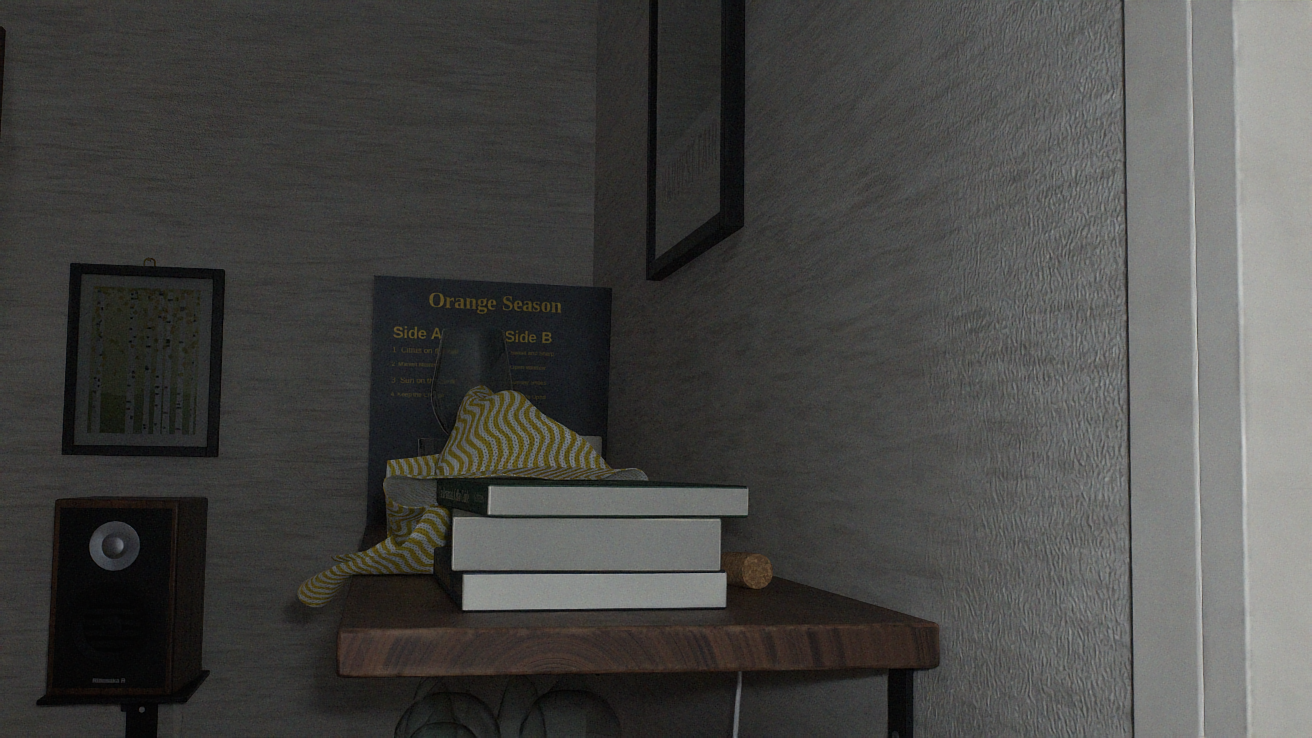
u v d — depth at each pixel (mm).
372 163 1882
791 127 992
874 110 822
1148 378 494
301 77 1870
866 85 837
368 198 1877
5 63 1794
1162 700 479
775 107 1035
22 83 1796
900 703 732
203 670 1781
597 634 657
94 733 1756
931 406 723
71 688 1575
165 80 1833
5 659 1741
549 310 1733
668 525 730
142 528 1594
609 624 665
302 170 1862
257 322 1835
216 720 1787
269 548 1817
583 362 1752
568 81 1947
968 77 689
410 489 943
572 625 659
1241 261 443
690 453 1288
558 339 1739
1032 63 620
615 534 726
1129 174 510
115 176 1811
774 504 1008
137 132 1821
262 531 1816
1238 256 444
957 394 691
